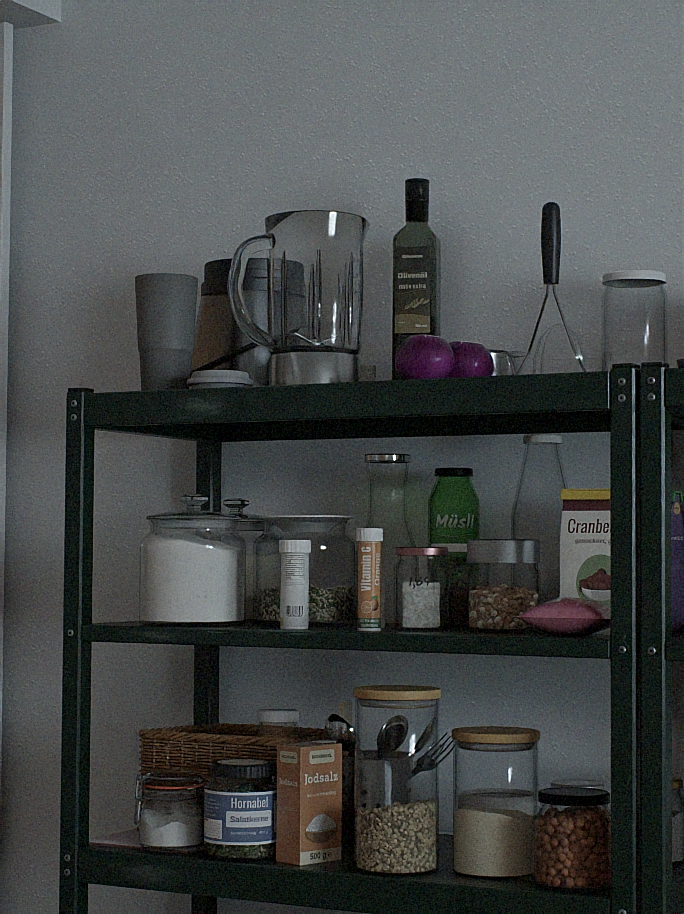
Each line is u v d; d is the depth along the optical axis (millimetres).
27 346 2958
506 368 2452
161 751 2507
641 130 2496
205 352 2575
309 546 2332
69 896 2420
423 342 2270
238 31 2803
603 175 2518
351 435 2653
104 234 2899
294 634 2285
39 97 2972
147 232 2861
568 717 2502
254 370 2527
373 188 2682
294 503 2716
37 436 2939
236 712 2744
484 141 2603
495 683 2554
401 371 2285
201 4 2836
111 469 2870
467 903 2160
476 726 2312
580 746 2492
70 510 2450
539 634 2226
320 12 2738
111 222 2894
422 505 2620
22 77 2990
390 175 2670
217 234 2802
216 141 2811
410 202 2525
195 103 2832
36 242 2960
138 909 2806
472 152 2611
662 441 2078
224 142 2804
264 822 2327
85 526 2449
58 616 2903
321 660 2682
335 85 2720
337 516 2441
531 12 2580
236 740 2451
